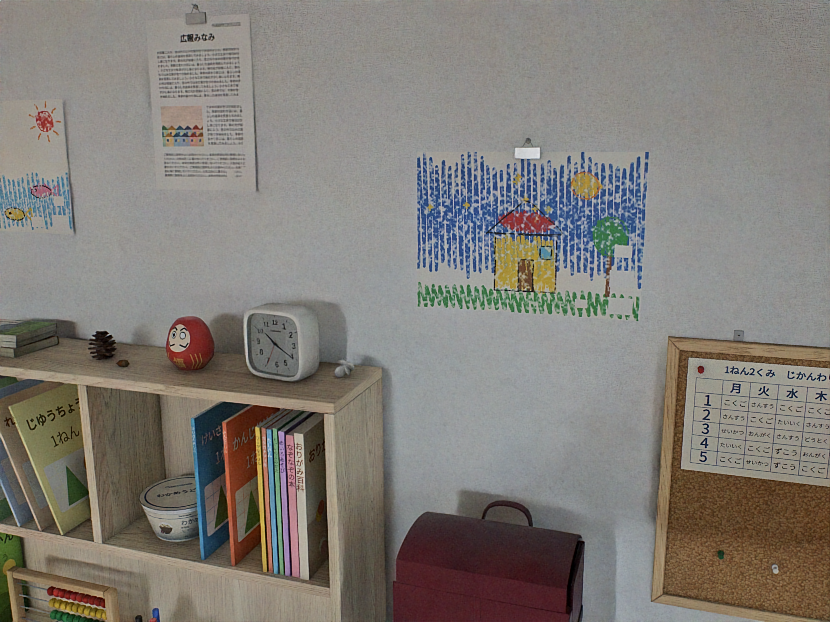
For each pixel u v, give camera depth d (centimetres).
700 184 118.2
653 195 120.8
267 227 143.9
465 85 126.7
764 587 126.3
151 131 147.8
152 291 155.3
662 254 122.1
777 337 119.1
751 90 113.4
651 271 123.2
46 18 150.3
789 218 115.2
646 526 132.1
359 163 135.5
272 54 136.6
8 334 148.1
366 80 132.0
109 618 158.1
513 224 128.5
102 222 155.9
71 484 151.0
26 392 153.5
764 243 117.0
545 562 110.5
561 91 122.1
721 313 121.1
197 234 149.2
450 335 136.5
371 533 140.6
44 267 163.1
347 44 131.8
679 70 115.9
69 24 148.9
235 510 134.7
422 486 144.5
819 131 111.6
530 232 127.8
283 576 132.5
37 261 163.4
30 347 151.3
